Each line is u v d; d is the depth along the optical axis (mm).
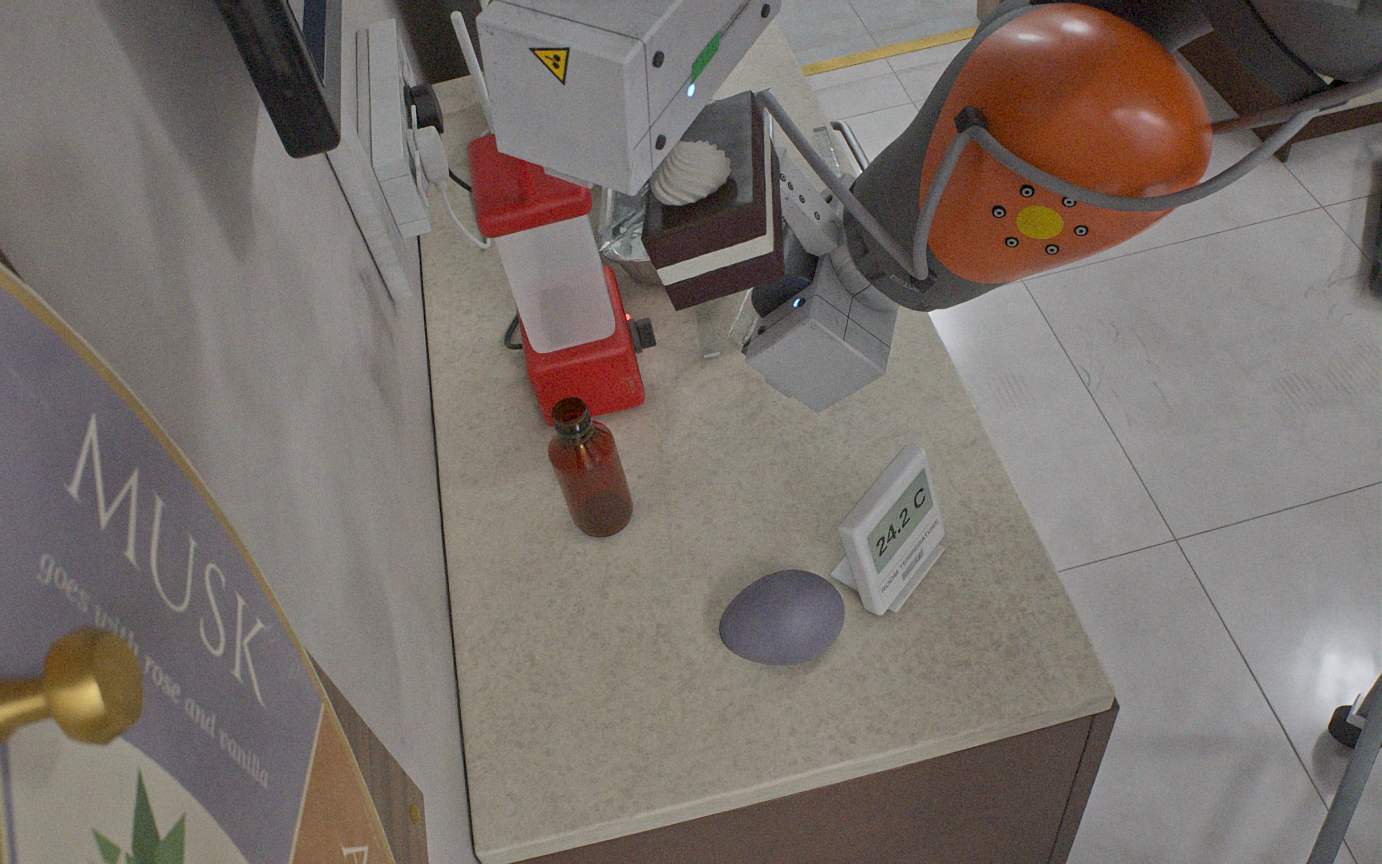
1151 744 1520
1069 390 1928
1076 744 743
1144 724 1540
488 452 898
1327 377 1860
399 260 865
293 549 522
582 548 826
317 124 530
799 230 701
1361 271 1995
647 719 733
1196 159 552
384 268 866
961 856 862
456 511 865
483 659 779
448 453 904
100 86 427
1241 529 1706
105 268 396
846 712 715
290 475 544
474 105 1213
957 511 797
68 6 413
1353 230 2062
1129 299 2038
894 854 828
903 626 747
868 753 695
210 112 555
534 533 841
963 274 640
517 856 702
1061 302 2058
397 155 883
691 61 440
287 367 582
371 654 600
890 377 884
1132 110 534
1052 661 714
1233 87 2307
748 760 704
